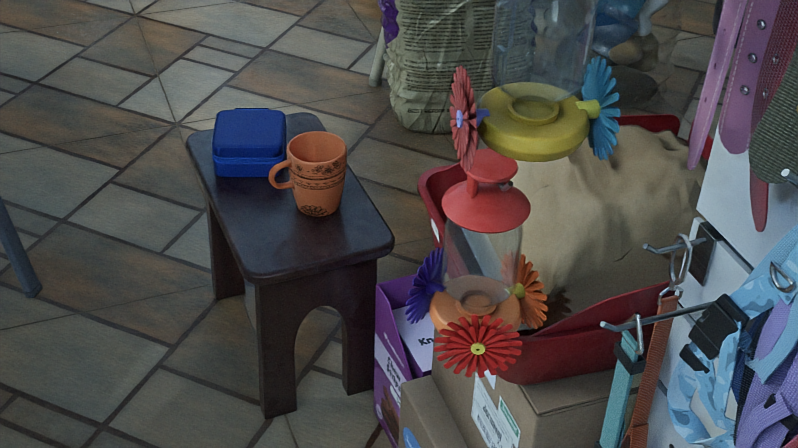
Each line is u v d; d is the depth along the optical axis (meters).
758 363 0.742
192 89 2.259
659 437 1.036
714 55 0.710
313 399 1.565
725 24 0.686
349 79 2.311
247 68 2.337
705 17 2.596
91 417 1.526
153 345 1.646
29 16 2.501
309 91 2.266
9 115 2.157
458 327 0.863
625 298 0.967
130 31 2.457
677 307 0.960
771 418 0.733
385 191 1.985
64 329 1.668
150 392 1.568
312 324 1.693
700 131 0.725
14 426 1.510
